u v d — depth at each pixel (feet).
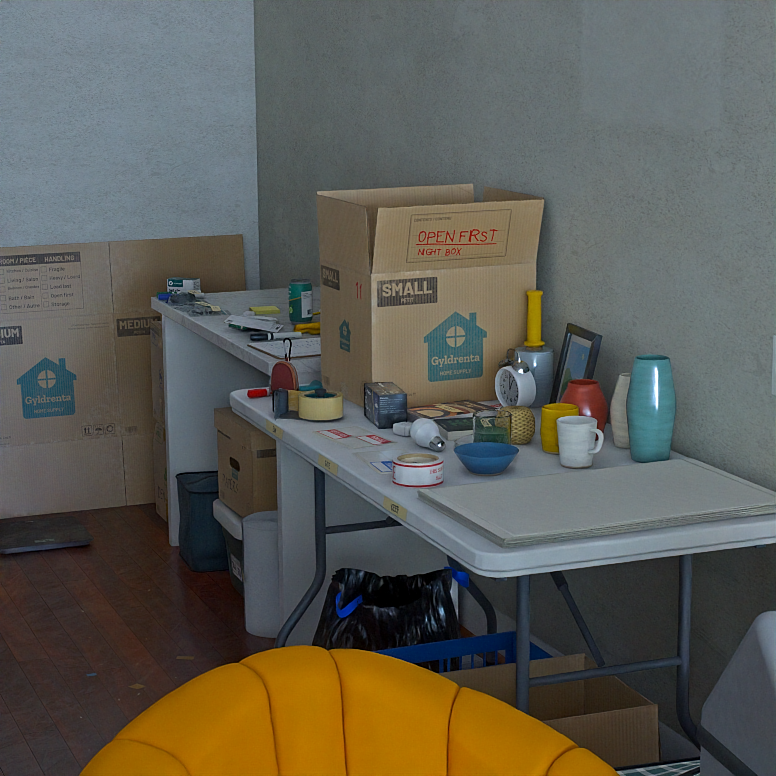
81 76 20.467
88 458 20.834
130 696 15.274
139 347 20.968
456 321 14.387
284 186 20.524
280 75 20.343
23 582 18.289
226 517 17.516
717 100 12.204
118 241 20.871
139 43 20.630
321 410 13.897
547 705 13.054
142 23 20.602
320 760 8.319
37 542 19.351
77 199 20.699
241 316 17.627
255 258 21.568
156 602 17.648
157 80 20.778
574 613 12.056
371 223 15.120
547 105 14.474
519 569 10.682
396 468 12.089
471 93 15.763
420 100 16.793
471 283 14.380
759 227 11.867
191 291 18.665
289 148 20.262
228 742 8.107
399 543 16.339
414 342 14.280
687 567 11.813
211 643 16.513
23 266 20.458
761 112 11.740
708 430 12.646
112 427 20.911
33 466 20.622
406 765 8.397
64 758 14.037
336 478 12.813
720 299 12.368
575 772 8.163
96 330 20.784
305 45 19.516
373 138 17.936
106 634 16.771
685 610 11.869
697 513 11.181
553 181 14.484
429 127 16.653
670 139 12.798
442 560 16.522
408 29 16.917
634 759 12.113
